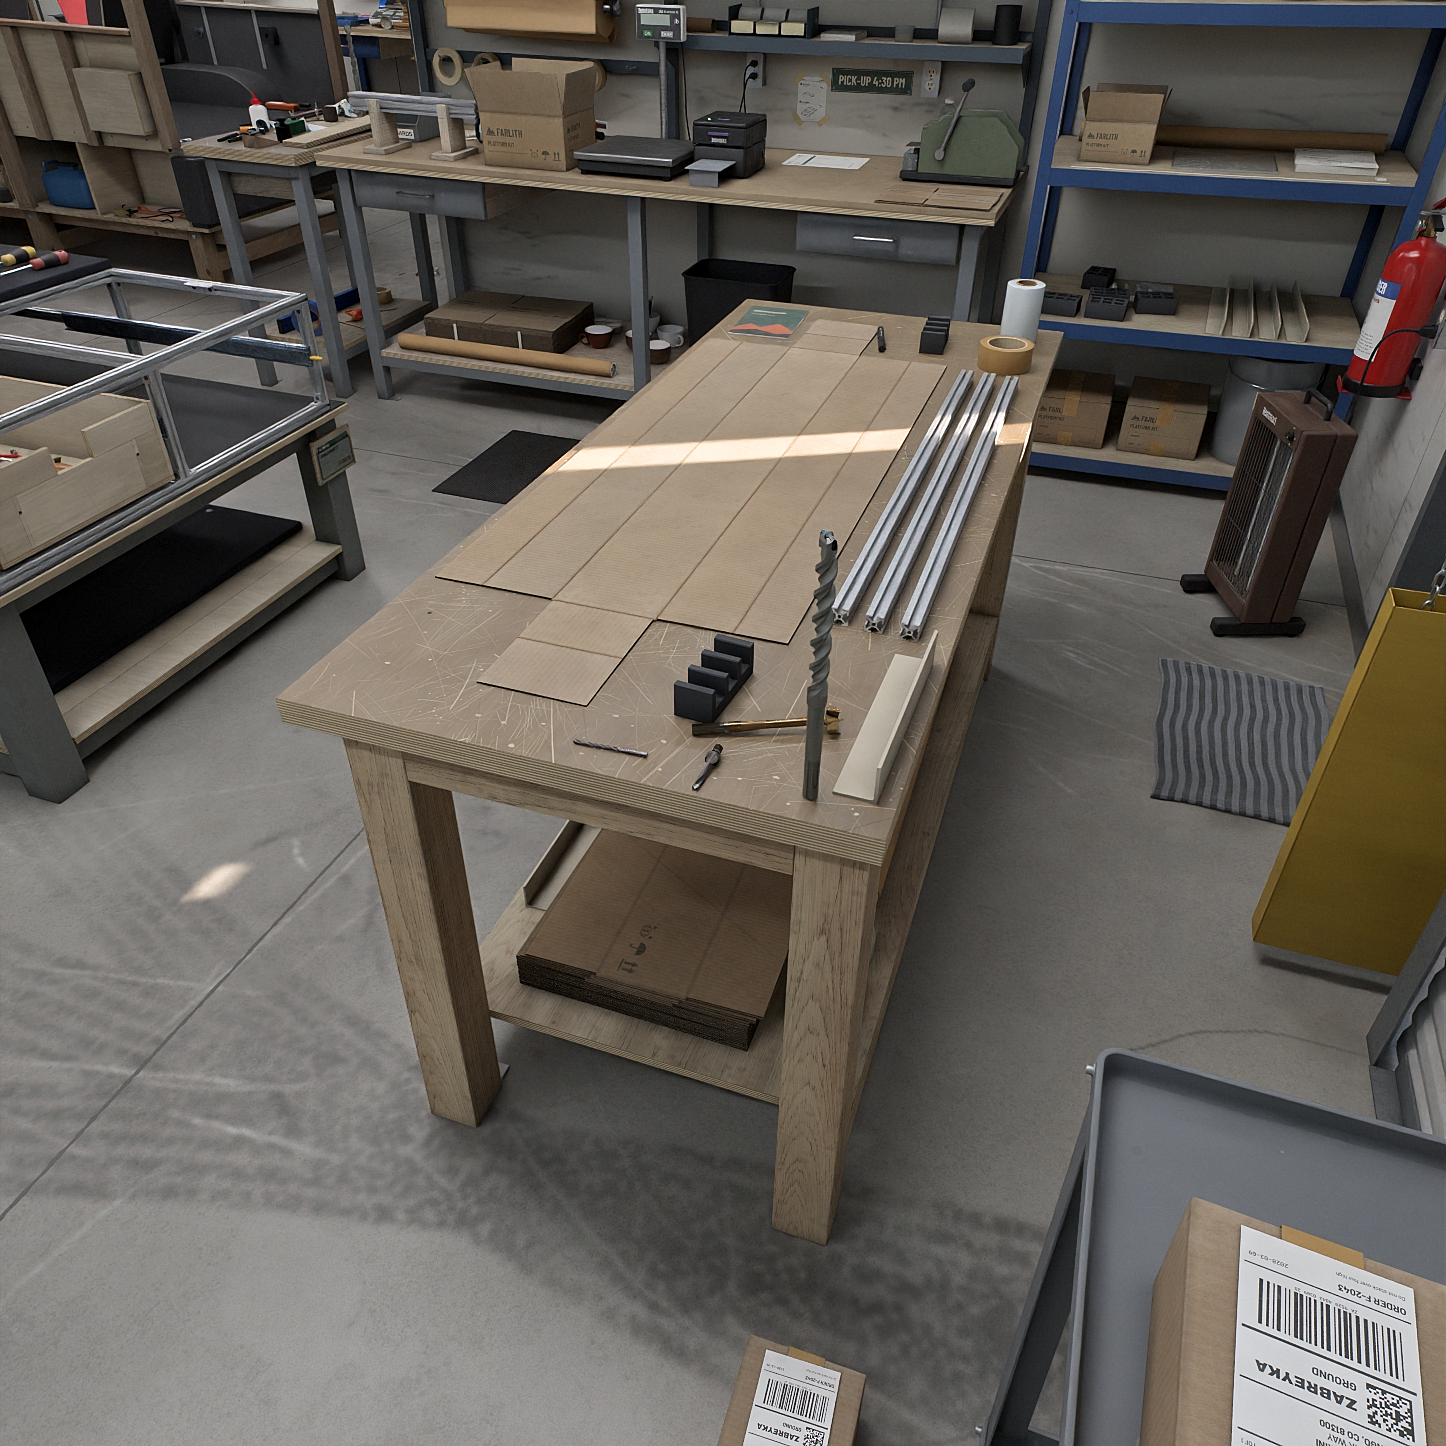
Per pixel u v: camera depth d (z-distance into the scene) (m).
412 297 5.794
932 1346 1.615
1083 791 2.620
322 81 6.360
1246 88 3.733
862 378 2.298
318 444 3.118
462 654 1.453
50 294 2.937
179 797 2.576
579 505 1.806
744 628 1.504
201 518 3.392
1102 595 3.366
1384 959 2.090
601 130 4.485
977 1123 1.906
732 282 3.986
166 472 2.618
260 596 3.068
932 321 2.475
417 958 1.664
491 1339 1.618
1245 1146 0.939
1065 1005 2.111
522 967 1.858
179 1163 1.838
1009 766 2.694
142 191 5.919
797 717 1.346
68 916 2.276
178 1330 1.629
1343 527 3.568
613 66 4.277
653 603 1.555
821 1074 1.497
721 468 1.929
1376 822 1.940
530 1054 2.010
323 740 2.754
